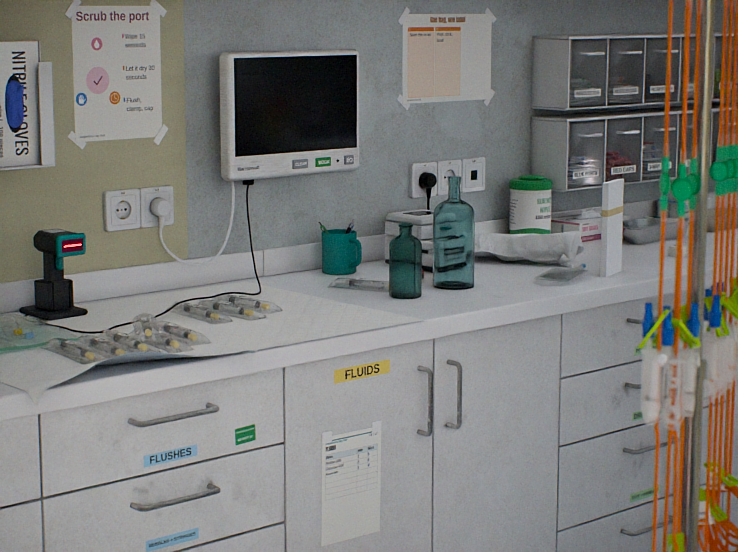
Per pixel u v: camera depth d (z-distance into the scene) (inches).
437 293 131.29
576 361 134.08
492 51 155.45
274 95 133.09
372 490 120.01
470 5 152.65
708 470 74.25
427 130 150.96
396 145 148.54
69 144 125.21
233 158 131.19
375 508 120.47
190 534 108.99
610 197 138.38
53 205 124.95
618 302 135.28
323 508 116.91
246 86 131.03
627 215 171.68
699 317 70.09
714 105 177.65
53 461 100.94
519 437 130.47
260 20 136.15
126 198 128.83
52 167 124.46
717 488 76.17
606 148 168.42
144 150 129.96
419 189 150.59
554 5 160.54
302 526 115.78
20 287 123.29
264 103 132.50
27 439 99.46
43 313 119.58
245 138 131.64
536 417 131.57
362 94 144.93
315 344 113.07
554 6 160.56
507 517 130.74
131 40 127.76
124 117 128.25
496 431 128.50
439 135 152.10
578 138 163.45
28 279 124.01
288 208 140.84
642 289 137.22
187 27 131.24
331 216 144.31
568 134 164.10
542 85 158.61
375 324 117.97
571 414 134.53
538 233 155.88
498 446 128.89
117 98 127.58
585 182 160.38
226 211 136.32
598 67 160.43
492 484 128.99
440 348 122.98
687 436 70.91
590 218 162.33
